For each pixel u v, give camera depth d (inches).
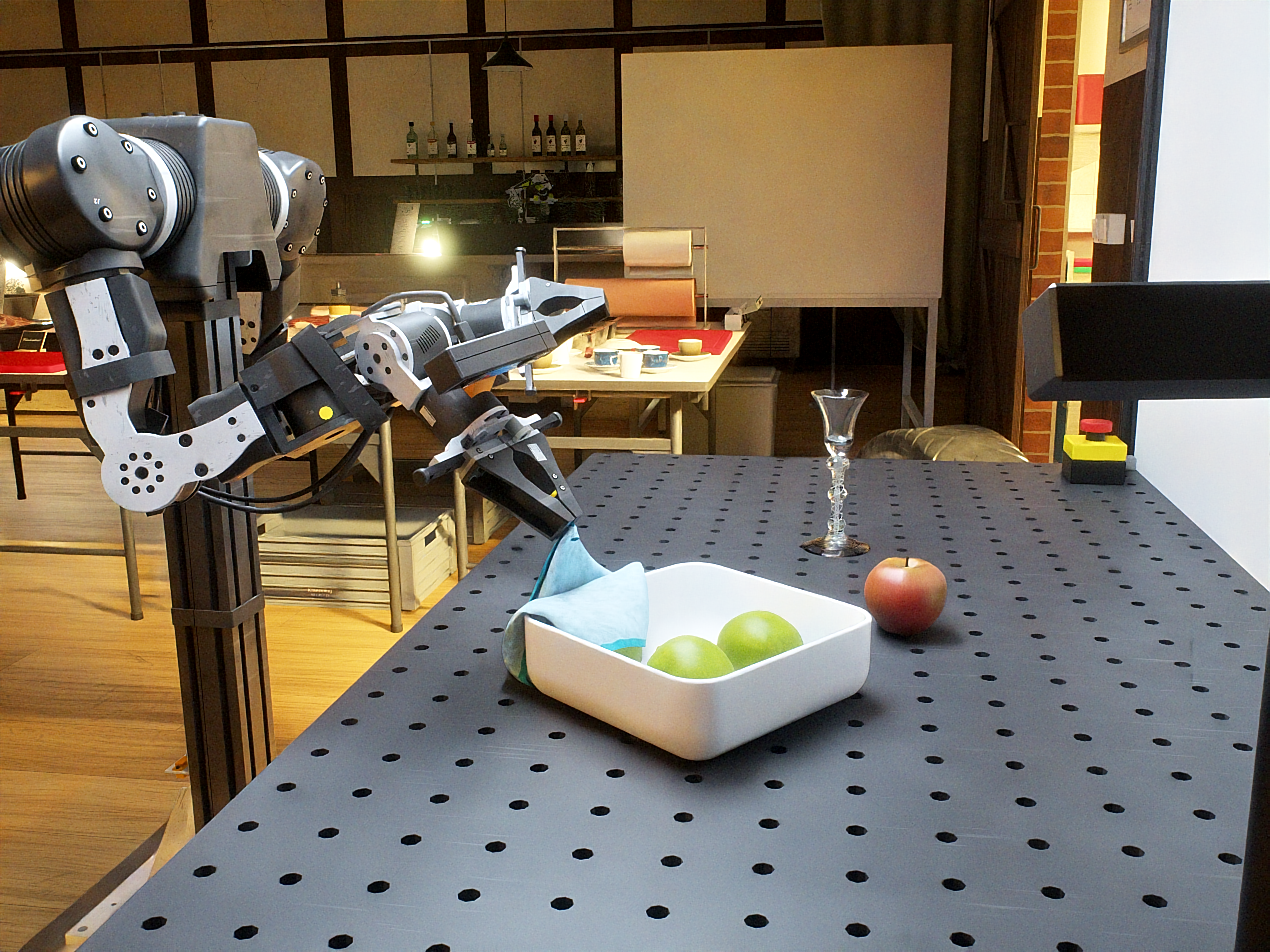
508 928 24.02
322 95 357.95
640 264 159.84
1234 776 30.00
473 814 28.58
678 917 24.32
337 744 32.44
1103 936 23.51
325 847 27.17
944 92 184.35
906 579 38.82
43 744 104.59
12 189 34.06
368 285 273.19
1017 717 33.61
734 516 55.97
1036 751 31.51
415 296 35.54
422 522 151.24
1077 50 151.71
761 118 188.86
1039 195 156.19
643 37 339.17
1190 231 55.51
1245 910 14.66
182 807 45.77
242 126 41.42
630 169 193.34
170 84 364.88
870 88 185.69
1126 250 105.59
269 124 362.54
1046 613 42.14
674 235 157.73
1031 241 157.66
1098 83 157.39
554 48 343.83
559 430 251.23
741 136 189.87
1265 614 41.76
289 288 49.01
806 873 25.87
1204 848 26.67
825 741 32.25
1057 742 32.02
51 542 169.58
